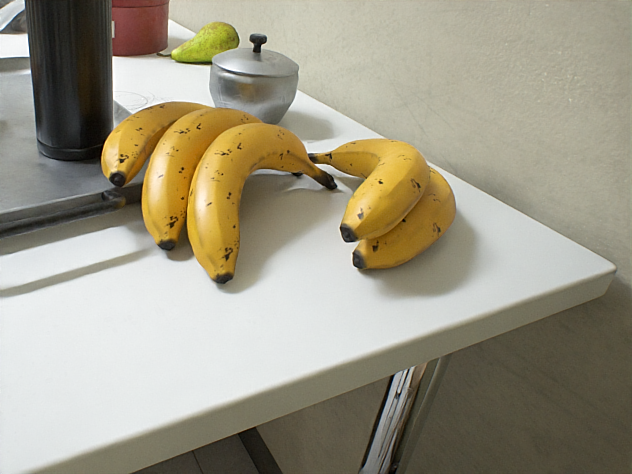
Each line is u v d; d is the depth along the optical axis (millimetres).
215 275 293
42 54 386
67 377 234
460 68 458
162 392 230
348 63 591
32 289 285
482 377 481
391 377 449
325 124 556
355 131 544
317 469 777
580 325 393
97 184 392
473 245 360
